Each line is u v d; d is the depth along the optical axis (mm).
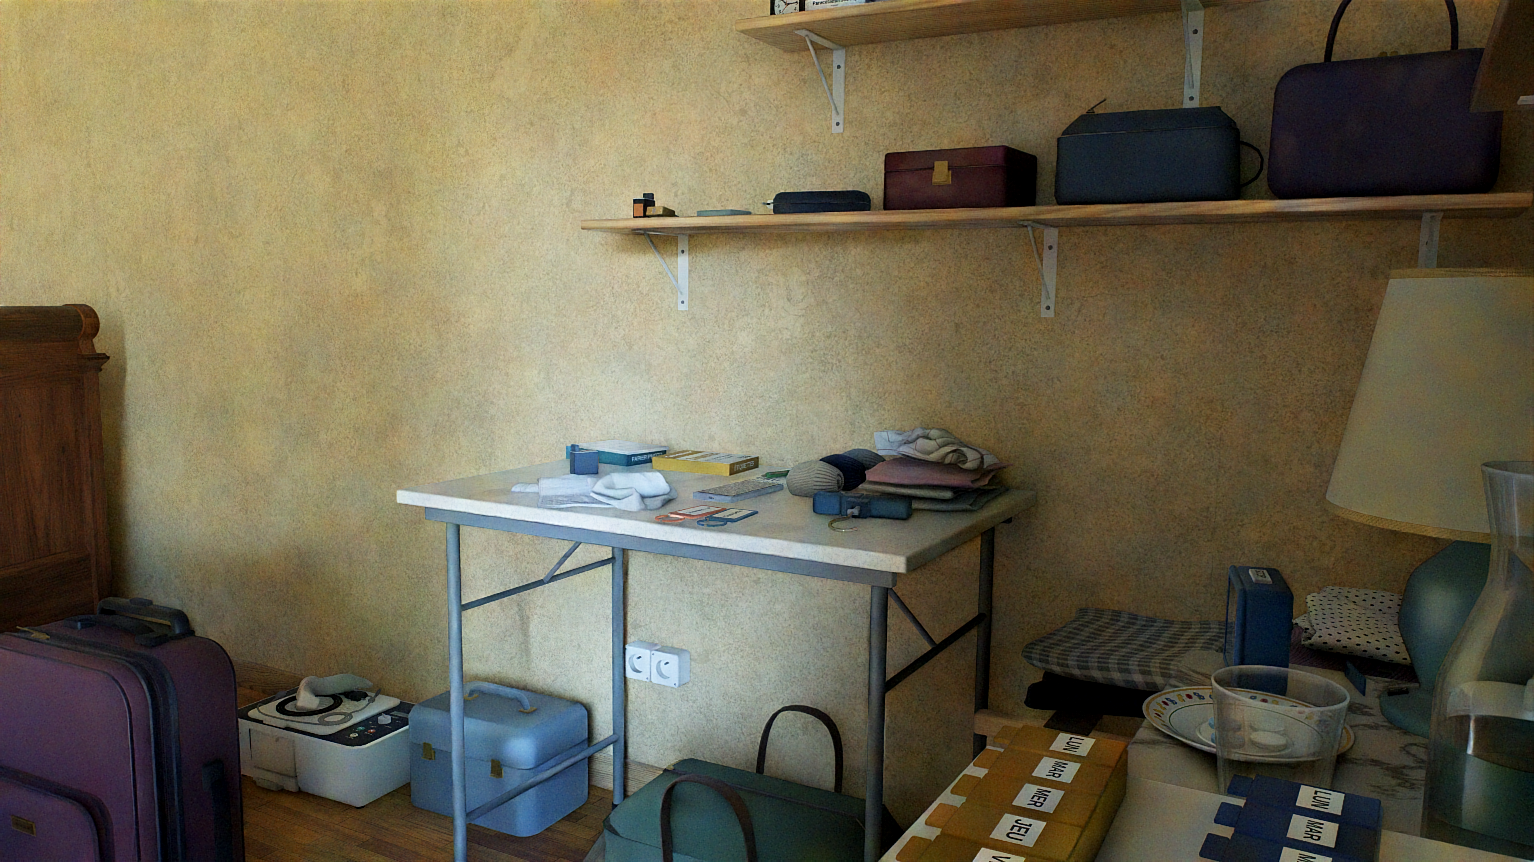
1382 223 1550
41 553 2666
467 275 2388
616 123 2159
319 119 2559
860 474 1804
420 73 2393
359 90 2487
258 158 2675
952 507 1611
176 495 2975
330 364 2627
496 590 2443
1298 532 1644
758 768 1935
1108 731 1814
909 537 1441
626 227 1949
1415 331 810
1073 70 1731
